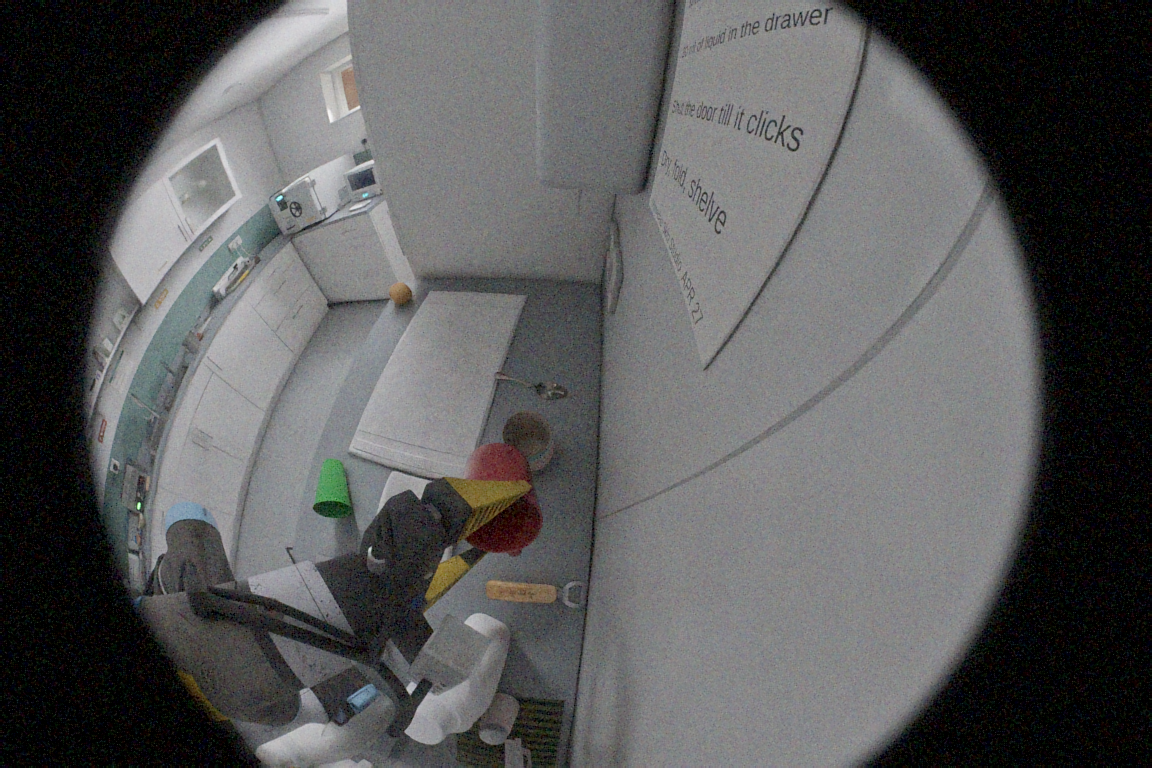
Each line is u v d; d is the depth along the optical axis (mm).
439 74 239
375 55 146
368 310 1937
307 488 403
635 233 299
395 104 277
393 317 652
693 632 80
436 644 74
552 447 422
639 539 185
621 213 420
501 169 461
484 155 428
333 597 71
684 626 88
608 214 549
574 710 247
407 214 546
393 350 593
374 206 1236
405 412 507
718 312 105
